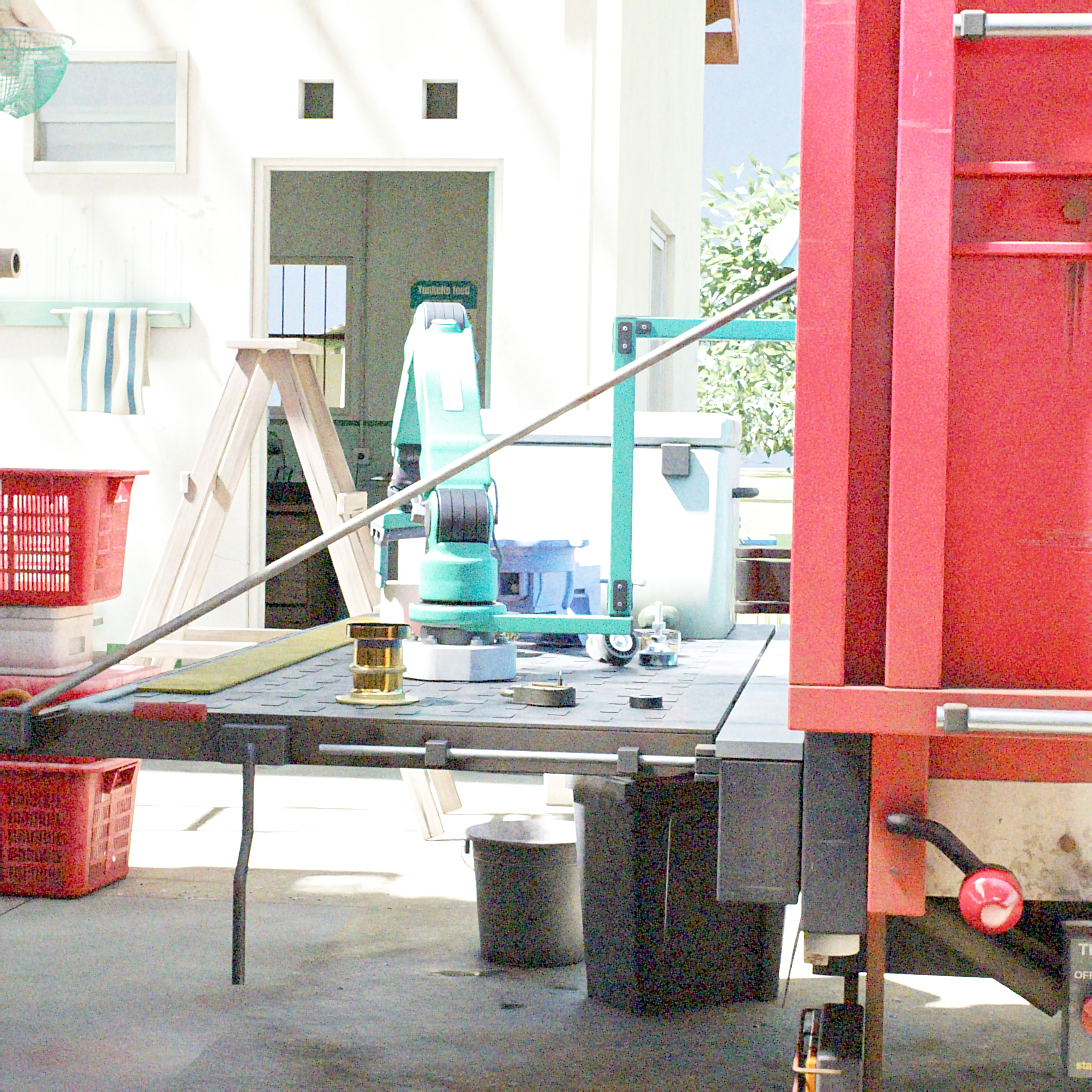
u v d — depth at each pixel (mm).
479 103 8422
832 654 2643
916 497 2625
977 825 2776
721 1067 4246
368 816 7024
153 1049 4296
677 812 4616
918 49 2608
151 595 6655
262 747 2910
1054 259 2641
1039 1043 4463
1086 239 2636
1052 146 2637
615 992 4688
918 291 2617
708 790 4630
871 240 2666
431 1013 4607
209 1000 4680
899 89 2615
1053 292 2643
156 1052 4275
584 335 7230
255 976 4897
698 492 4199
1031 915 3275
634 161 8893
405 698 3096
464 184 12222
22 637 5704
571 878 5024
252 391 7002
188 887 5856
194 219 8568
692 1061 4283
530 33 8390
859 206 2666
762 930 4748
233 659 3589
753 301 2850
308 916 5527
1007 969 3155
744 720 2965
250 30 8518
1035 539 2655
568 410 2887
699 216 12120
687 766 2857
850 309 2628
